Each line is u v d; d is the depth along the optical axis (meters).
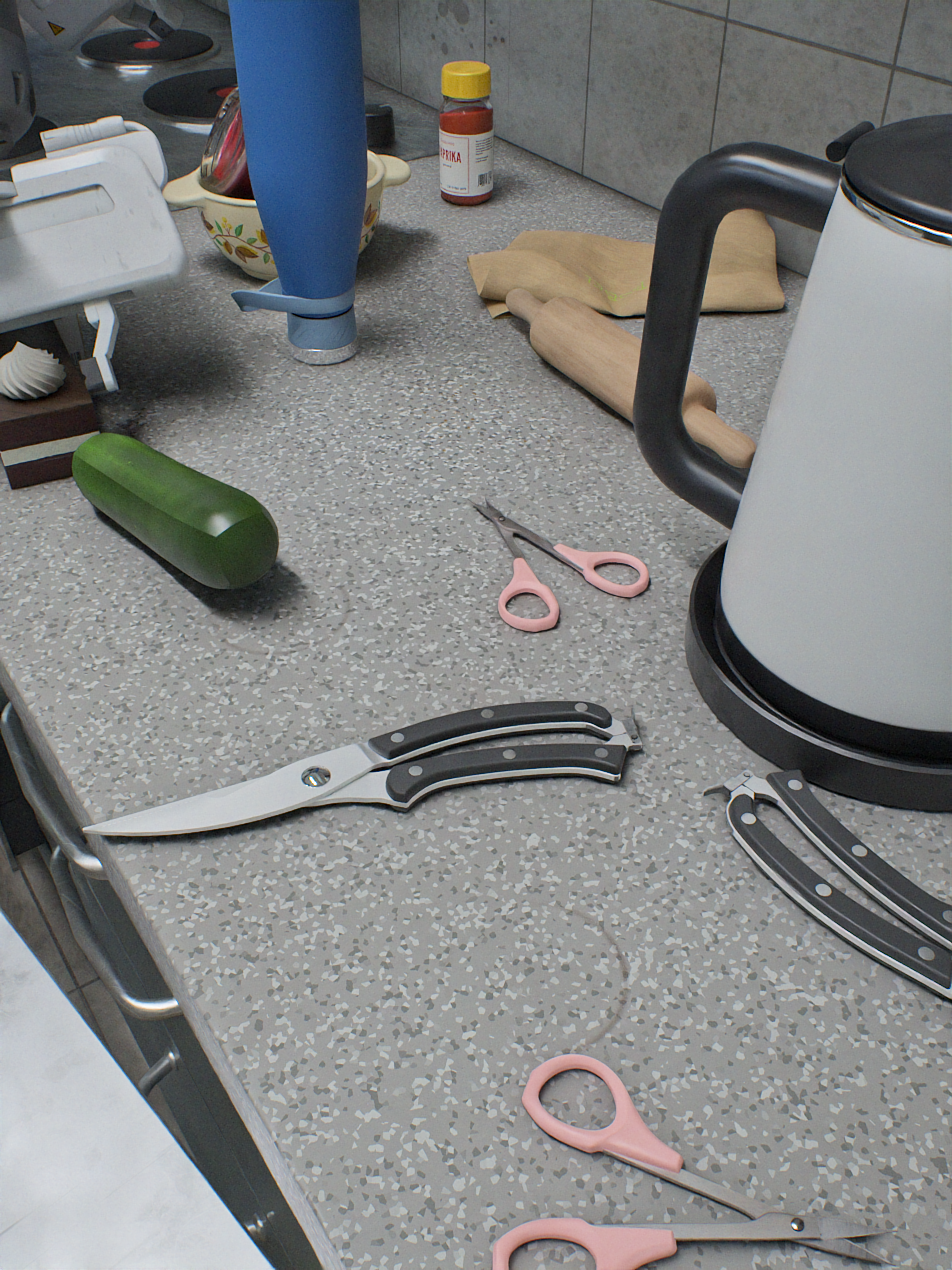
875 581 0.425
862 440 0.406
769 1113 0.366
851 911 0.411
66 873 0.730
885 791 0.457
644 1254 0.327
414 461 0.661
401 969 0.405
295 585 0.573
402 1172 0.351
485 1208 0.343
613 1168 0.352
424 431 0.687
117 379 0.735
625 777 0.475
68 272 0.620
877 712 0.451
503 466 0.658
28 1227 0.436
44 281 0.619
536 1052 0.381
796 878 0.422
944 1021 0.391
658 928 0.419
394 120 1.128
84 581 0.575
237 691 0.514
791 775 0.461
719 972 0.405
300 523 0.614
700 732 0.495
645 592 0.569
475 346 0.772
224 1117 0.800
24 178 0.613
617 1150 0.351
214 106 1.134
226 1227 0.437
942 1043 0.384
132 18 1.056
